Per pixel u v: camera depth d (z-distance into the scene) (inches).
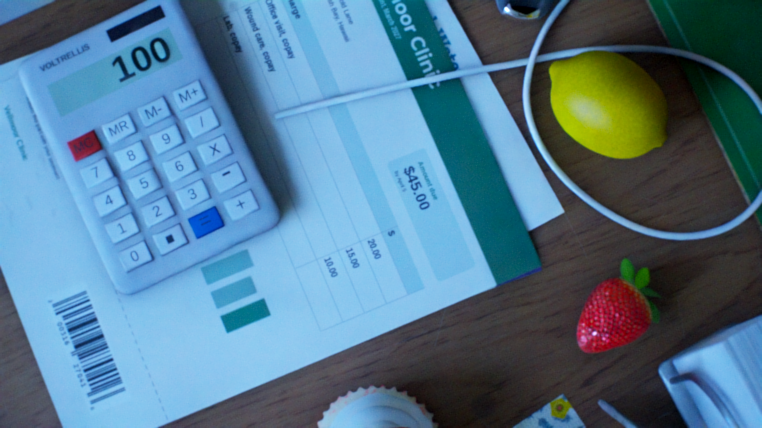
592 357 34.08
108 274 34.15
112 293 34.09
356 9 35.15
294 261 34.23
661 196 34.66
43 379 33.90
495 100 34.88
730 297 34.31
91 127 33.98
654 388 33.98
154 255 33.72
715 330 34.19
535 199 34.54
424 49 35.01
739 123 34.69
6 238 34.26
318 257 34.25
